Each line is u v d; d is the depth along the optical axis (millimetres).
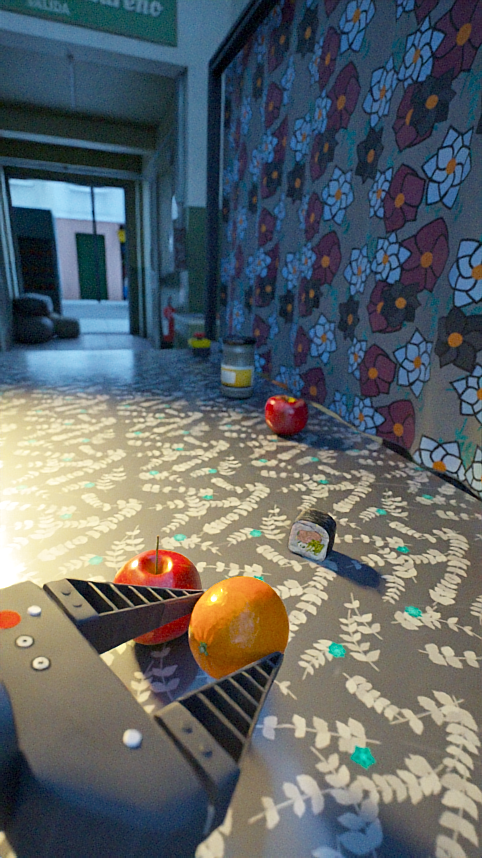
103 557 457
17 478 617
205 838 159
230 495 598
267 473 670
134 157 7141
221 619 251
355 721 299
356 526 537
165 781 147
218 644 247
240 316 1503
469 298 617
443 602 415
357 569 457
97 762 146
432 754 280
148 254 7138
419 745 285
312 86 970
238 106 1383
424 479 675
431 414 694
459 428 665
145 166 6775
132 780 144
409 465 724
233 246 1523
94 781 140
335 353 967
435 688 326
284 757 274
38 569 434
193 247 4473
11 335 6987
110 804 137
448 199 660
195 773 155
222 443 781
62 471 645
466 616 399
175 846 138
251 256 1388
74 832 136
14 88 4630
